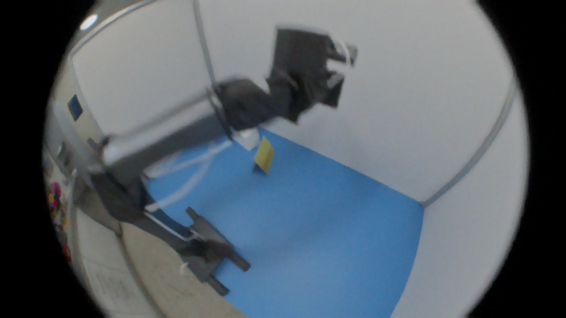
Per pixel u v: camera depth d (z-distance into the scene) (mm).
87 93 165
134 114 458
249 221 513
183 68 595
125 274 441
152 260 802
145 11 223
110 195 91
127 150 99
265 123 181
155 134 115
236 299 316
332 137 600
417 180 448
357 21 259
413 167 433
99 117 274
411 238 400
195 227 452
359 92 407
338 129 555
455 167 295
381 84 346
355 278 350
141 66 386
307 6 291
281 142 773
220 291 314
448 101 226
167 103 609
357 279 346
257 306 304
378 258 382
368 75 353
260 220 515
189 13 424
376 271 351
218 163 696
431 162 366
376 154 515
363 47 304
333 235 466
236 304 302
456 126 238
